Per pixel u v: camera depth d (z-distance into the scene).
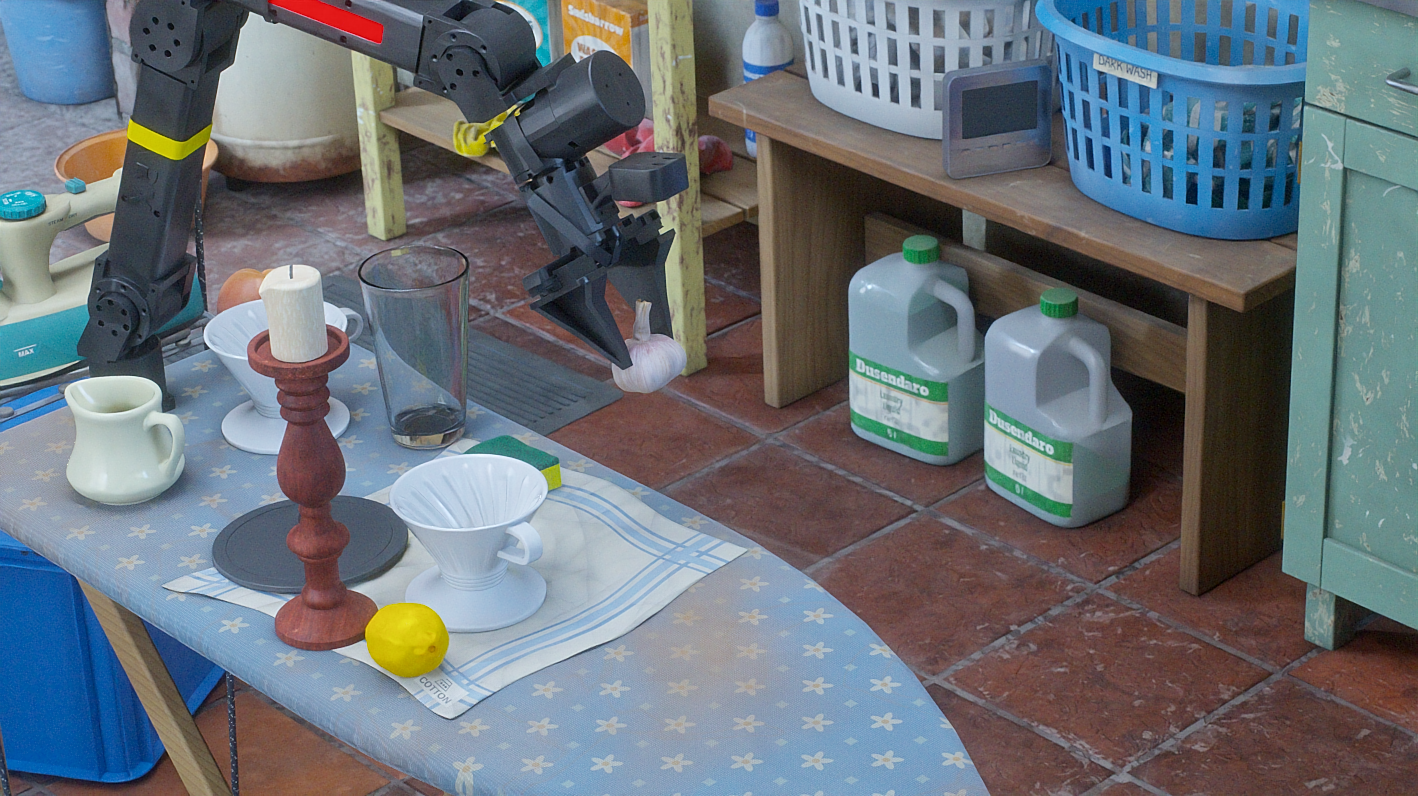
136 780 3.840
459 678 2.345
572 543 2.513
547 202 2.447
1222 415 4.032
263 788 3.815
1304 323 3.800
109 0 5.556
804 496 4.391
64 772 3.834
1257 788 3.742
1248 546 4.165
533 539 2.361
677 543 2.507
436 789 3.801
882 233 4.593
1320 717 3.868
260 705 3.976
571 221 2.445
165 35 2.510
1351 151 3.661
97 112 5.705
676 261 4.638
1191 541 4.093
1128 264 3.981
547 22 4.979
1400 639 4.015
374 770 3.845
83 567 2.529
